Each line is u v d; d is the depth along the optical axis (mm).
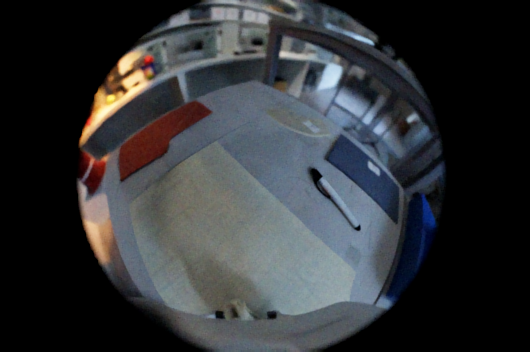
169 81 773
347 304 55
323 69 1843
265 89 375
